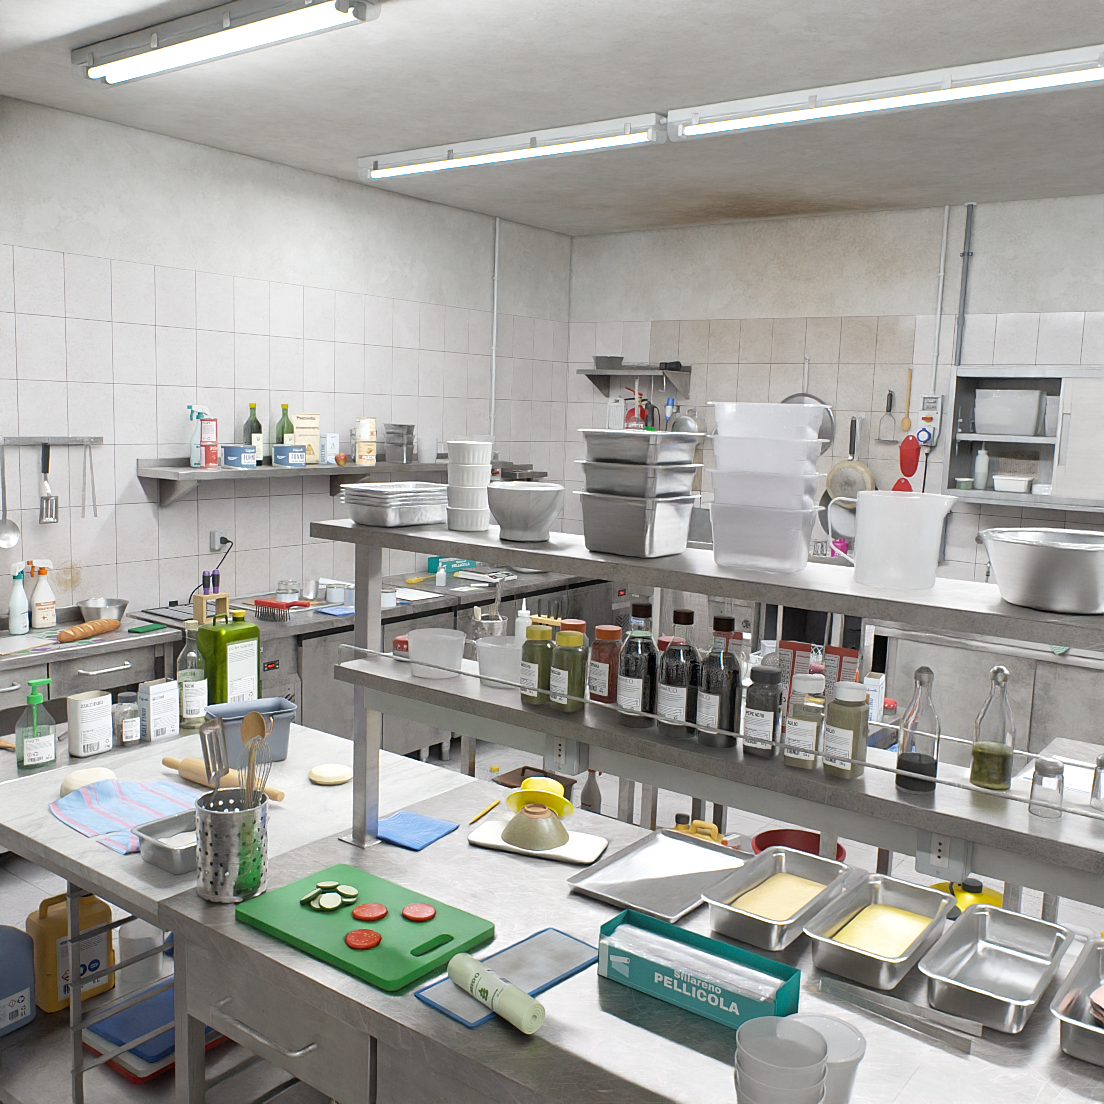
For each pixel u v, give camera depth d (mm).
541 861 2236
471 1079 1558
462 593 5484
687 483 1819
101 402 4541
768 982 1646
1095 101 3696
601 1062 1556
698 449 6575
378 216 5653
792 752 1620
